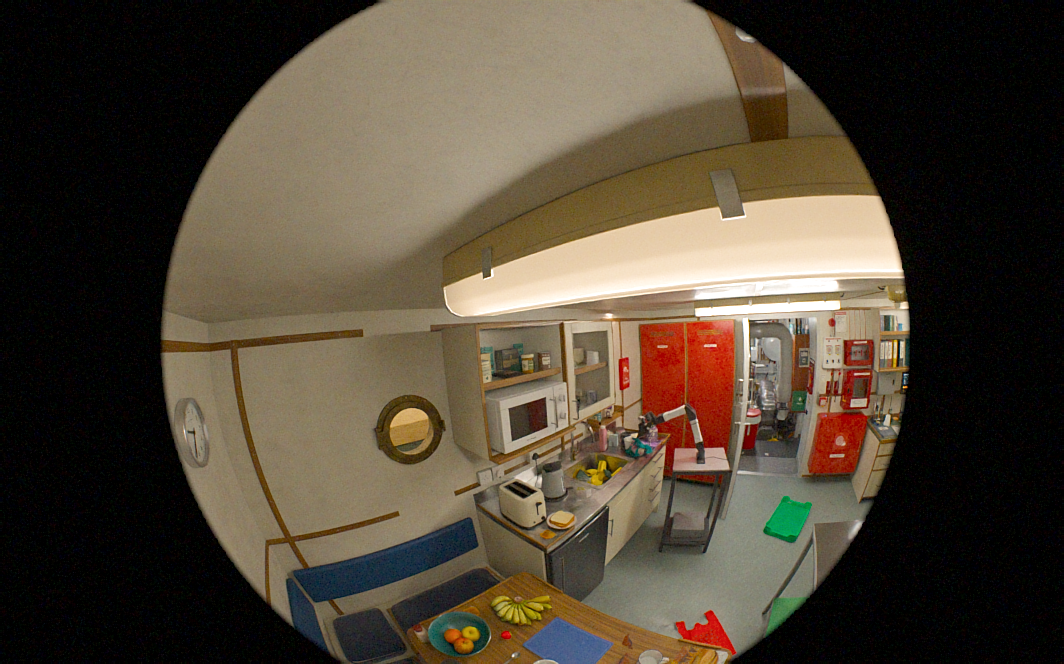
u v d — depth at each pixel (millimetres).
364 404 1099
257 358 729
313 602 610
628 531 1810
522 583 982
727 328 2342
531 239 329
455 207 297
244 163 88
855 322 1445
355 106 101
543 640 612
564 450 2082
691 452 1882
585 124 162
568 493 1587
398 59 76
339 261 400
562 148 196
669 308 2896
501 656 525
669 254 218
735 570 1179
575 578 1240
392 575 985
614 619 687
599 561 1429
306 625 345
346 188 196
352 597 802
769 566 1023
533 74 109
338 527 890
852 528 389
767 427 3257
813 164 99
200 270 185
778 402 3315
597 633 624
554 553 1106
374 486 1080
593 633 627
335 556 829
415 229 343
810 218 118
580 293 323
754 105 92
